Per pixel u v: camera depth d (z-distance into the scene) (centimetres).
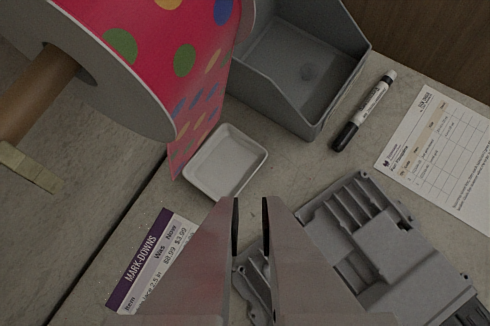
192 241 15.0
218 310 10.9
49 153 36.5
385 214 48.5
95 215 49.2
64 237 45.6
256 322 47.8
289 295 11.6
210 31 18.5
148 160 54.4
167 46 16.8
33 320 48.6
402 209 51.4
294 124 53.1
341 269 49.4
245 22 21.1
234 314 49.0
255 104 55.3
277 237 15.3
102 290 50.4
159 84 17.1
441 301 44.7
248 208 53.0
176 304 11.2
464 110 56.2
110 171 47.2
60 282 49.8
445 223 51.5
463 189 52.7
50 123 34.7
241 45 56.9
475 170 53.4
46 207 40.0
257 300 48.6
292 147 55.4
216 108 30.5
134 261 51.3
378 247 47.4
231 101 57.9
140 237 52.3
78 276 53.2
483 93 78.4
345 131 54.2
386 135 55.5
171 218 52.8
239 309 49.1
